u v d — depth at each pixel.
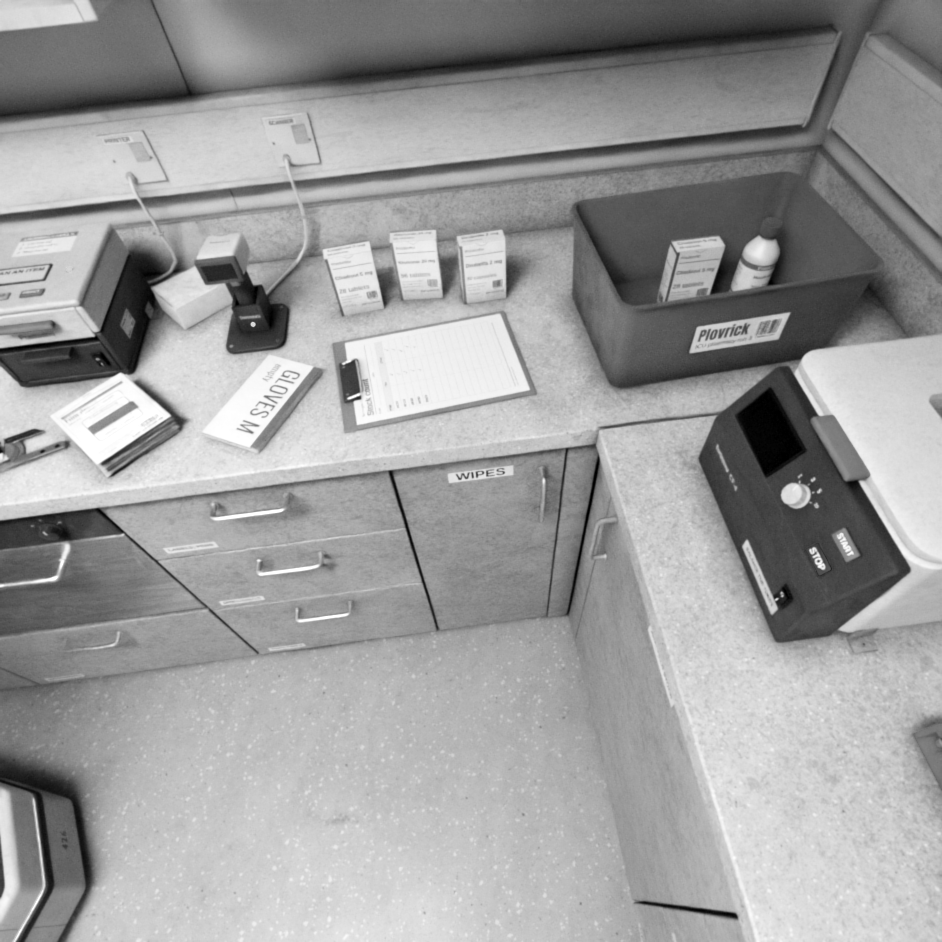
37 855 1.266
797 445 0.664
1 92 0.927
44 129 0.946
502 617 1.556
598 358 0.986
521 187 1.141
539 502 1.104
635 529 0.805
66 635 1.330
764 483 0.694
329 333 1.069
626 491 0.841
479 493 1.054
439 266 1.056
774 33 0.975
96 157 0.989
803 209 0.965
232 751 1.545
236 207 1.120
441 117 0.999
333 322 1.085
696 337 0.873
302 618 1.409
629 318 0.823
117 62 0.913
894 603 0.622
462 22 0.921
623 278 1.086
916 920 0.552
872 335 0.992
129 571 1.133
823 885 0.571
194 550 1.099
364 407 0.955
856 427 0.618
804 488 0.642
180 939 1.326
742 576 0.757
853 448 0.609
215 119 0.963
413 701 1.591
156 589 1.205
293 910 1.344
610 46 0.971
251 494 0.976
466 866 1.372
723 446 0.763
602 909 1.312
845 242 0.886
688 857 0.797
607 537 1.028
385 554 1.199
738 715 0.663
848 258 0.885
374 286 1.056
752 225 1.042
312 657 1.675
